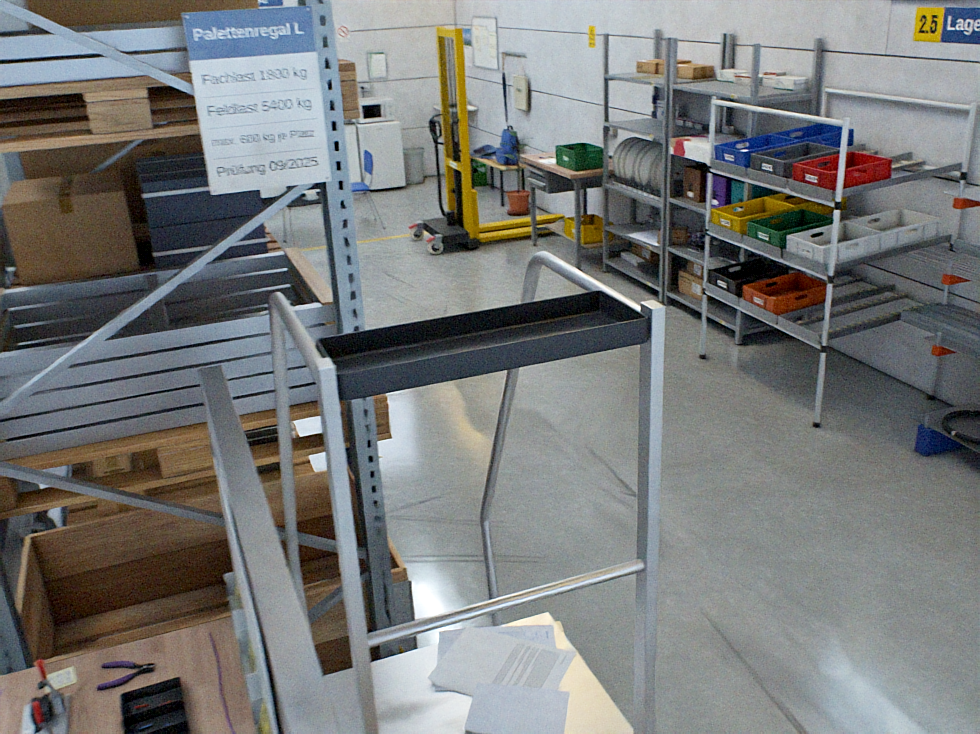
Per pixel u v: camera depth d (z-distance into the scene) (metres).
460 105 8.686
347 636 3.070
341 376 1.345
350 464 2.938
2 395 2.478
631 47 8.168
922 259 4.844
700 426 5.415
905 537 4.281
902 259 5.660
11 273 4.420
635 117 8.321
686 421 5.483
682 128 7.290
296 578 2.472
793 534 4.346
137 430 2.643
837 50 5.853
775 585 3.996
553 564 4.216
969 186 5.108
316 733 1.154
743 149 5.825
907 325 5.719
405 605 3.108
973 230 5.135
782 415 5.496
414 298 7.860
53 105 3.012
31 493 2.616
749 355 6.365
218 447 1.894
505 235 9.338
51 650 3.337
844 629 3.712
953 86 5.087
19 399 2.339
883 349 5.949
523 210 10.414
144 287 3.135
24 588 3.071
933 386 5.563
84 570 3.480
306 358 1.427
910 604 3.836
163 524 3.532
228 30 2.188
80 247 4.137
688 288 7.192
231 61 2.214
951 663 3.505
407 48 12.056
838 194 4.819
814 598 3.902
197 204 4.167
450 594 4.047
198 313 3.229
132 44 2.314
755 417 5.489
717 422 5.452
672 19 7.498
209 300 3.227
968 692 3.364
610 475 4.938
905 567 4.070
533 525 4.524
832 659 3.556
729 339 6.655
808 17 6.042
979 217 5.083
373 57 11.936
